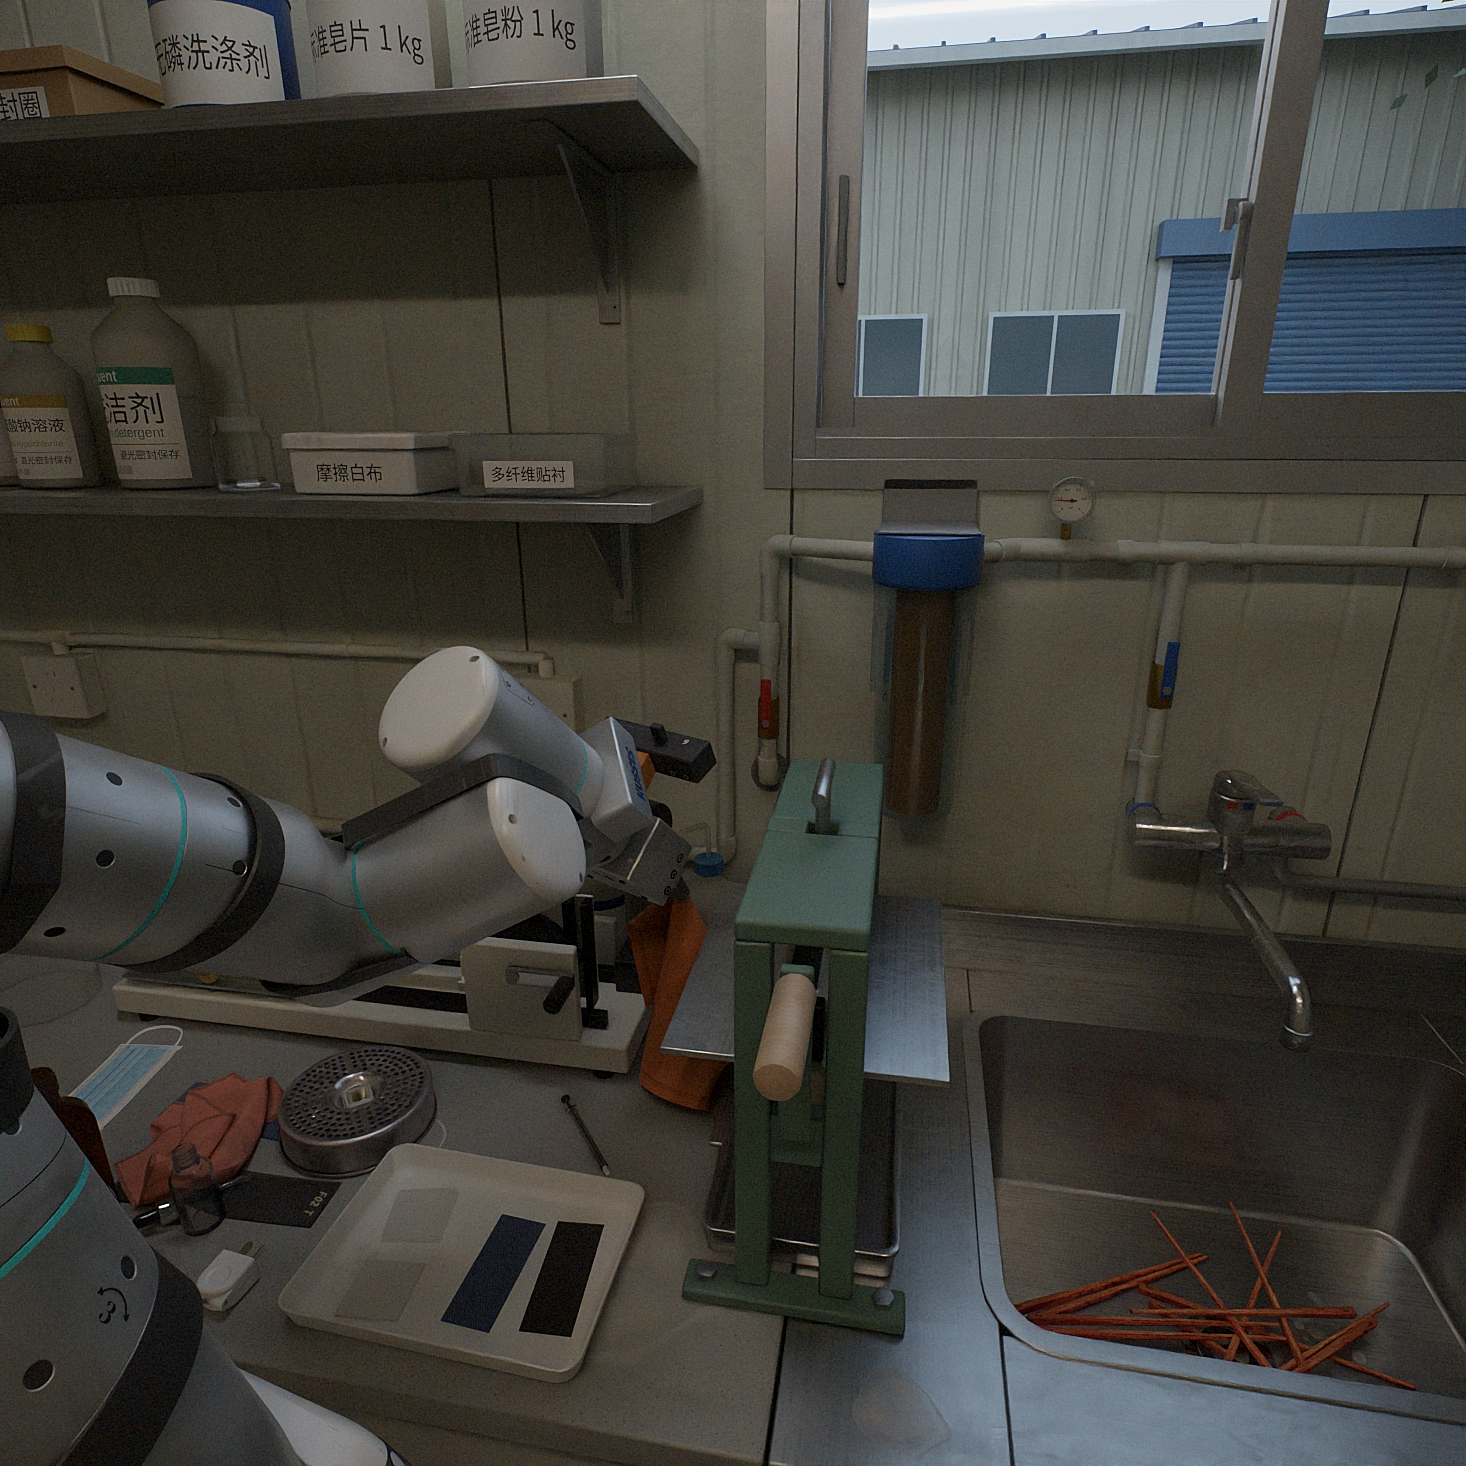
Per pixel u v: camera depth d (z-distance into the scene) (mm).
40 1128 321
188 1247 761
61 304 1111
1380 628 960
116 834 428
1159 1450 608
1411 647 960
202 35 827
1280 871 1024
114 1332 317
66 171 936
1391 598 949
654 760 801
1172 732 1033
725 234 953
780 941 608
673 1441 615
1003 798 1094
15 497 955
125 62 1007
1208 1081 1021
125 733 1299
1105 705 1037
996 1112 1078
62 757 412
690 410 1016
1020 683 1047
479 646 1155
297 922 525
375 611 1166
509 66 787
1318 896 1063
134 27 994
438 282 1022
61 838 401
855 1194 664
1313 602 964
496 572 1119
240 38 837
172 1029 1031
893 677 988
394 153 878
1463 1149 941
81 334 1118
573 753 688
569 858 610
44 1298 300
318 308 1055
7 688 1311
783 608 1069
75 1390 302
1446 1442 612
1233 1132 1032
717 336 987
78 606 1245
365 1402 658
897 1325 681
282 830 522
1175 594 949
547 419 1049
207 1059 983
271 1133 880
